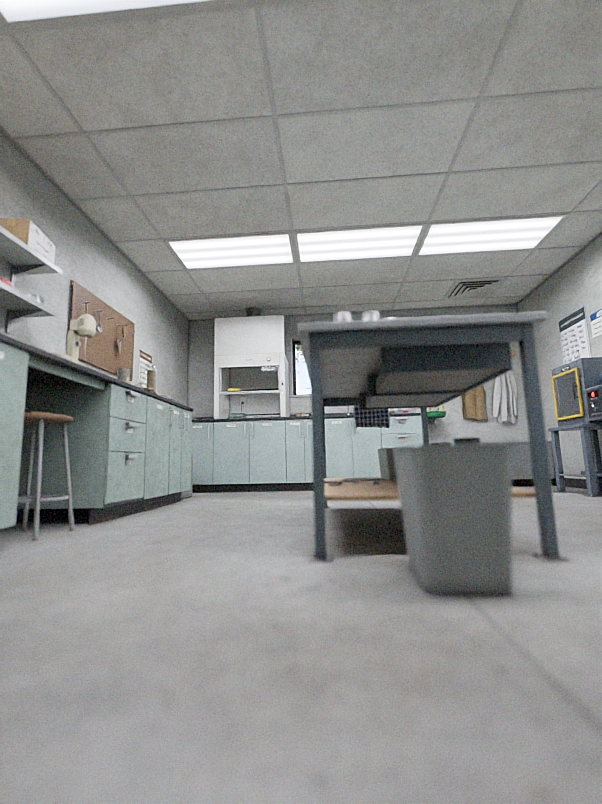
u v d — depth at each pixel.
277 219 3.475
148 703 0.581
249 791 0.421
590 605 0.921
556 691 0.587
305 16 1.897
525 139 2.663
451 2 1.853
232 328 5.140
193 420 4.963
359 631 0.810
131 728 0.527
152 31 1.947
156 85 2.224
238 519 2.482
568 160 2.861
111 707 0.574
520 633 0.784
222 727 0.525
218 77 2.186
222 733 0.513
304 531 1.996
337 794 0.415
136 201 3.195
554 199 3.292
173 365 5.195
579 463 4.257
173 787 0.429
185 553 1.562
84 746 0.495
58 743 0.501
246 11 1.870
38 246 2.452
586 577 1.134
